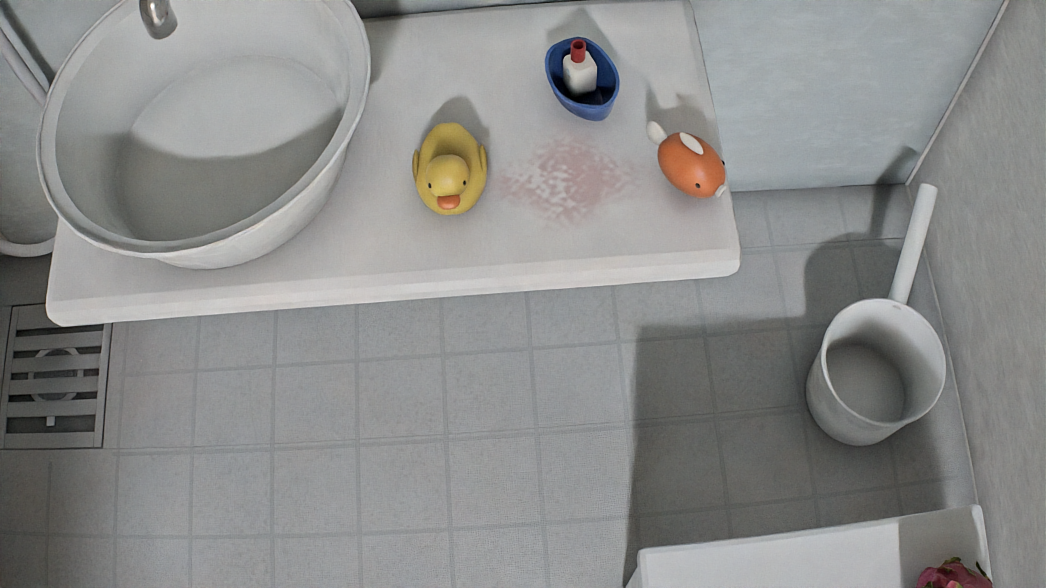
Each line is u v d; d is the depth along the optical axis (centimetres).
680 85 80.7
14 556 102.5
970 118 99.0
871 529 77.2
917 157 114.5
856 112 104.9
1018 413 92.4
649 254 74.2
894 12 88.3
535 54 82.4
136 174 78.3
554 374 111.2
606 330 113.3
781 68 96.8
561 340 112.9
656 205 76.0
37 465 107.5
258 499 105.8
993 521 98.5
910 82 99.5
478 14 84.5
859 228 118.0
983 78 94.3
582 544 103.1
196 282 74.3
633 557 102.3
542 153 78.2
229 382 111.7
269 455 107.9
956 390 108.6
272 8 78.2
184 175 78.0
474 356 112.4
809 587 75.5
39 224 113.4
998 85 91.0
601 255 74.3
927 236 115.3
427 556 102.9
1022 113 86.5
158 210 76.7
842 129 108.1
